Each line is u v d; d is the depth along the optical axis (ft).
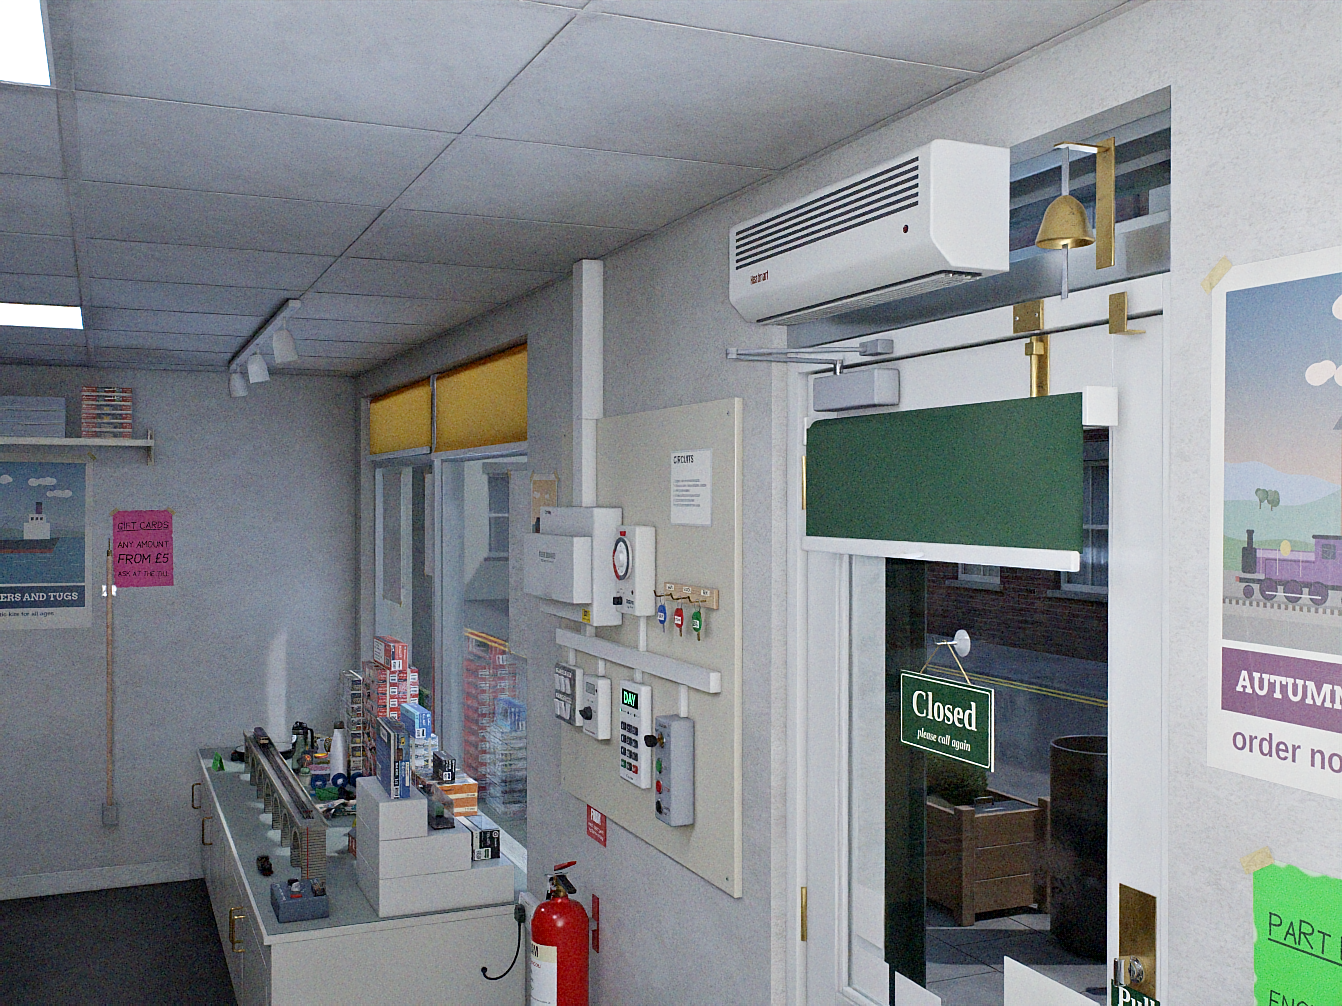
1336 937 4.358
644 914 9.962
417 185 8.213
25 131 7.044
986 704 6.276
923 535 6.516
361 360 18.837
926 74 6.075
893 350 6.991
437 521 16.884
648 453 9.729
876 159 6.962
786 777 8.091
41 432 19.048
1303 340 4.477
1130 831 5.468
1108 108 5.352
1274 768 4.588
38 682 19.603
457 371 15.787
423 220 9.288
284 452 21.000
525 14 5.329
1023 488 5.806
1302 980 4.482
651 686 9.678
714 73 6.059
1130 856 5.468
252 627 20.819
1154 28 5.117
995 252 5.874
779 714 8.086
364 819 12.957
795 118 6.776
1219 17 4.819
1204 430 4.886
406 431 18.439
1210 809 4.860
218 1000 15.548
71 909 18.963
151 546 20.214
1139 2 5.155
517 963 12.708
